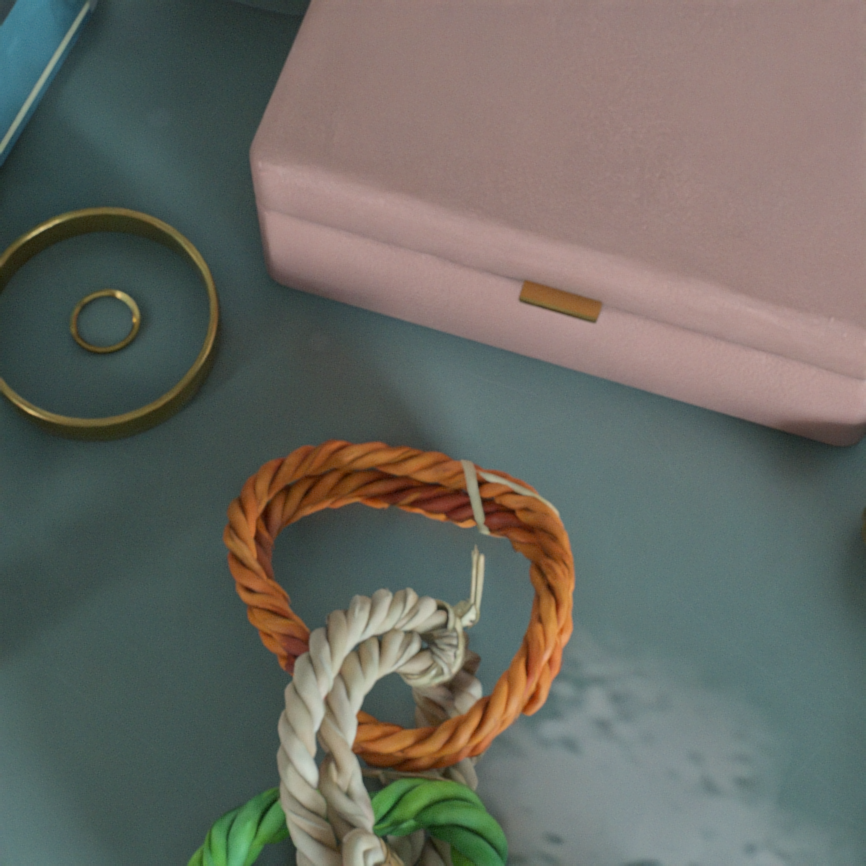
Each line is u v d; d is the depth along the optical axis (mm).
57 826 604
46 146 687
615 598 629
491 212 597
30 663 622
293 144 606
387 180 601
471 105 610
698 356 620
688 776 608
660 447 647
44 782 609
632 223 596
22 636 626
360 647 564
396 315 658
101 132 689
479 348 659
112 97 693
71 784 609
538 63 615
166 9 706
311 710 545
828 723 614
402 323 662
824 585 630
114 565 634
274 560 634
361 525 638
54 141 688
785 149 604
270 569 607
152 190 681
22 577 632
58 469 645
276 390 654
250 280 668
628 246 593
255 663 622
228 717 616
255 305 665
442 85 613
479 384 655
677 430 649
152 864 600
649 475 643
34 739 614
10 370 657
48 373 657
